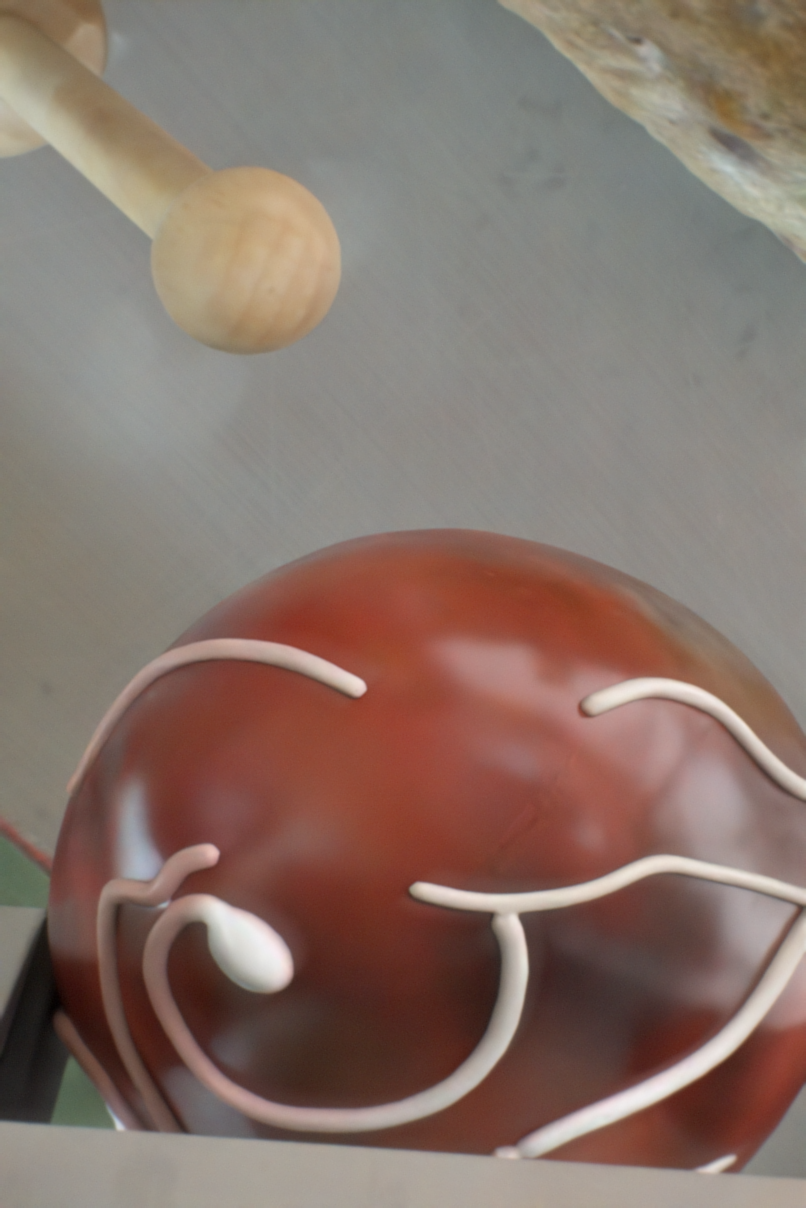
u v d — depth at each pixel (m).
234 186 0.183
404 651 0.151
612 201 0.312
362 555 0.160
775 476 0.331
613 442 0.322
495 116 0.303
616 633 0.159
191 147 0.293
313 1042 0.152
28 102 0.233
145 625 0.310
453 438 0.315
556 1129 0.156
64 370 0.297
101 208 0.292
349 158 0.299
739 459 0.329
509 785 0.148
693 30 0.246
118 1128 0.178
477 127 0.303
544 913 0.149
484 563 0.160
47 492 0.301
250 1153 0.115
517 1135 0.156
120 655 0.310
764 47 0.244
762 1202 0.114
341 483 0.312
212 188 0.184
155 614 0.310
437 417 0.313
